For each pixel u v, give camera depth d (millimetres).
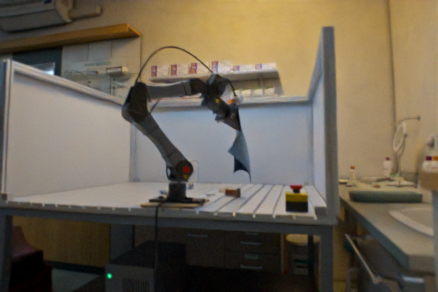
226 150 1964
